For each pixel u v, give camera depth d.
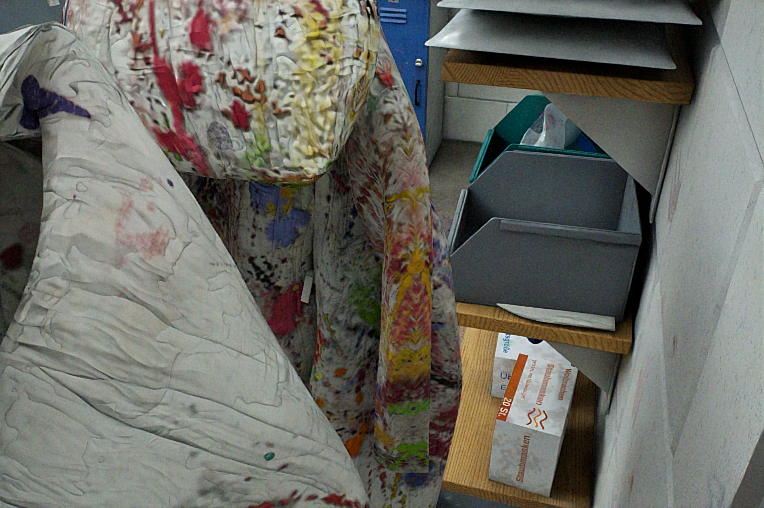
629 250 0.843
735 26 0.567
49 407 0.301
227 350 0.343
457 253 0.897
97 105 0.296
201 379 0.339
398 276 0.545
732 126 0.526
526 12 0.674
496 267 0.896
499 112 3.893
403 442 0.698
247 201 0.635
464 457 1.133
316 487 0.401
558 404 1.051
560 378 1.096
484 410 1.217
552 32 0.722
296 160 0.442
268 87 0.426
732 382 0.421
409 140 0.477
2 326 0.356
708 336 0.504
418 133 0.483
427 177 0.504
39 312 0.283
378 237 0.601
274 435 0.365
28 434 0.300
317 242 0.651
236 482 0.368
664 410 0.622
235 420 0.353
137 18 0.448
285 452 0.373
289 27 0.410
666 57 0.690
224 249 0.338
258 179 0.470
